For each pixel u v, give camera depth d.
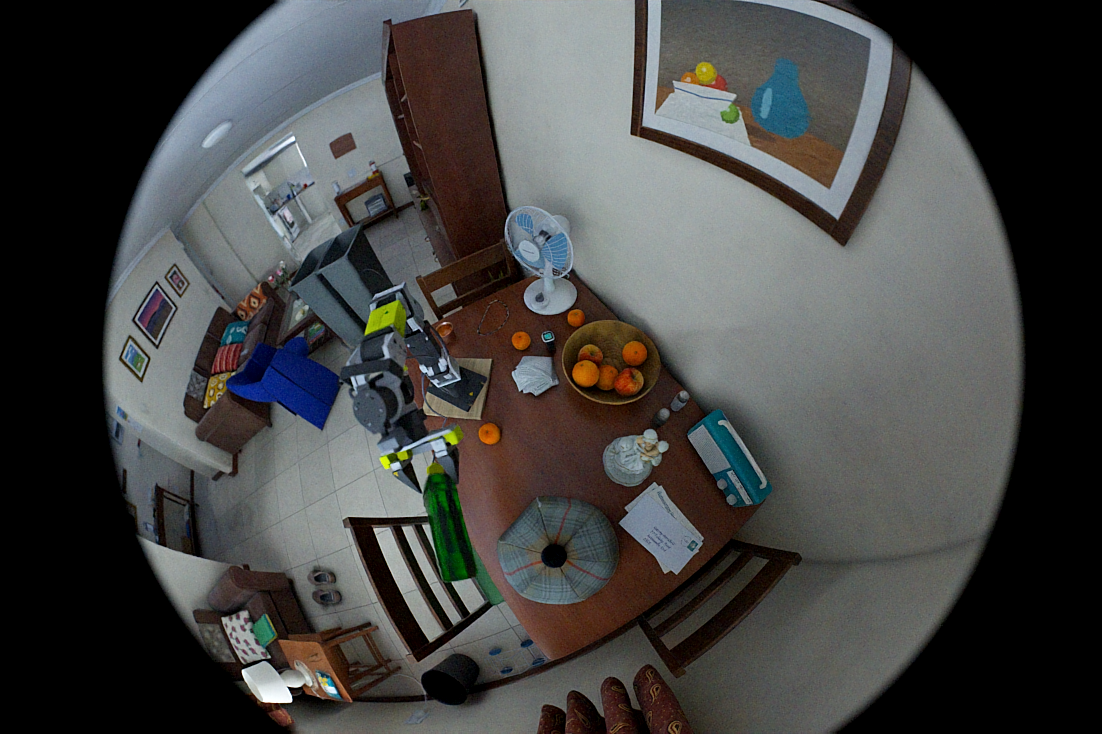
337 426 1.534
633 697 0.372
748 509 0.579
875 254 0.192
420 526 0.729
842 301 0.279
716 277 0.516
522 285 1.077
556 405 0.789
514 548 0.492
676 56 0.246
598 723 0.246
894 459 0.224
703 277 0.550
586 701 0.317
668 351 0.818
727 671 0.301
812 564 0.460
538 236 0.776
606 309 0.985
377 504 1.259
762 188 0.304
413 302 0.517
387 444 0.316
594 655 0.744
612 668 0.589
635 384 0.683
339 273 1.255
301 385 1.308
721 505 0.597
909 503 0.174
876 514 0.259
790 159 0.235
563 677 0.635
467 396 0.785
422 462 1.416
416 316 0.526
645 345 0.801
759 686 0.182
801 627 0.272
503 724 0.346
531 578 0.457
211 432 0.927
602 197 0.702
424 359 0.626
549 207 1.006
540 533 0.504
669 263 0.625
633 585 0.509
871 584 0.189
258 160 1.931
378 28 0.504
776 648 0.269
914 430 0.180
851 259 0.235
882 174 0.115
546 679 0.652
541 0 0.282
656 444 0.506
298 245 3.632
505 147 1.021
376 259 1.648
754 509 0.575
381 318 0.413
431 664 0.732
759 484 0.496
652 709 0.213
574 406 0.785
